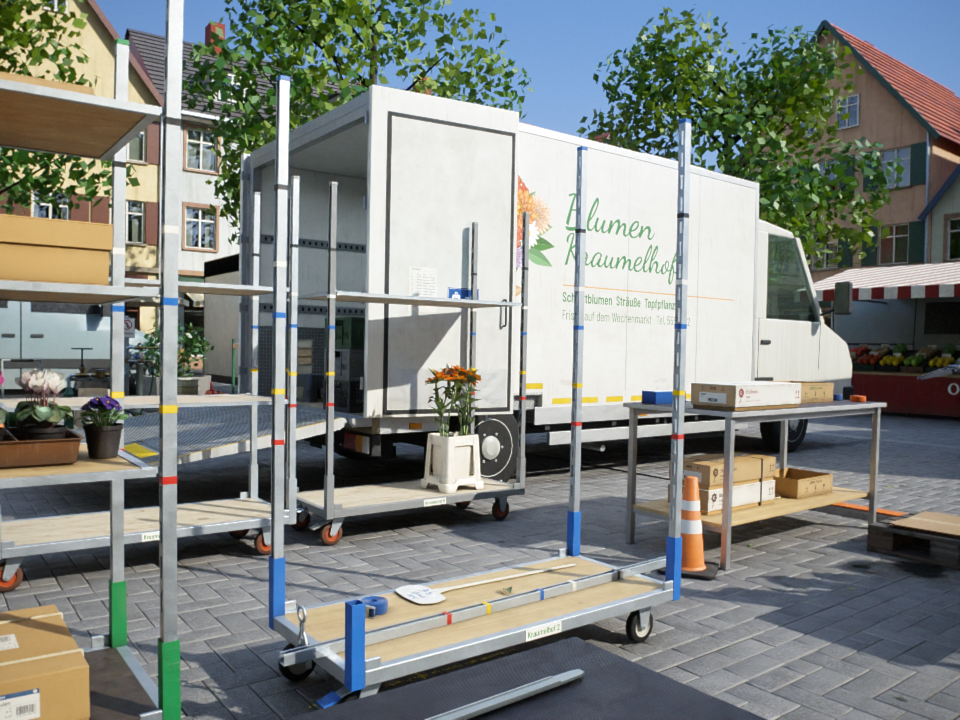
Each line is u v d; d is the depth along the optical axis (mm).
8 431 1834
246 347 6770
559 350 5994
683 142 2757
